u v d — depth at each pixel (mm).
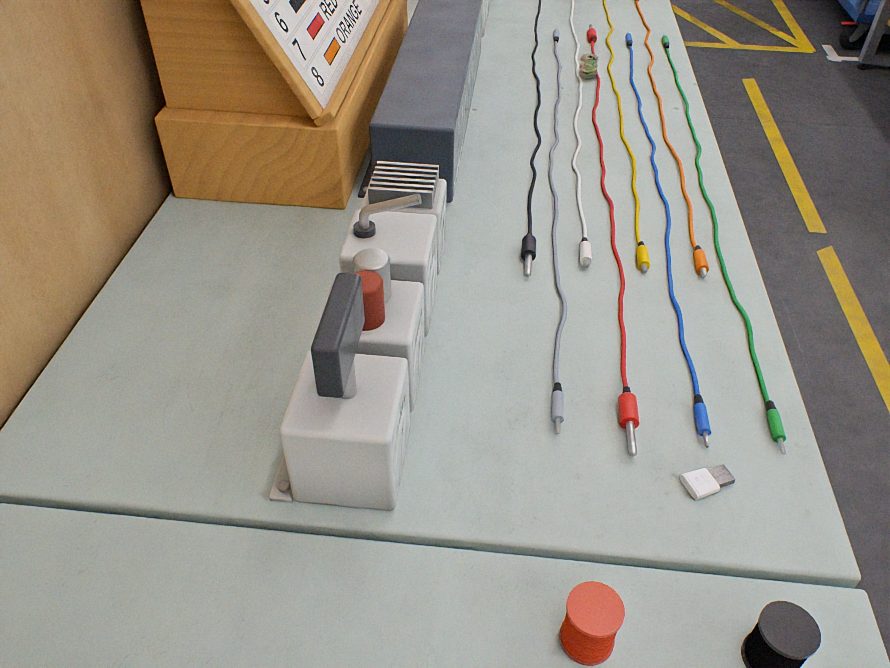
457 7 975
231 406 568
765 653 408
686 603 455
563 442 547
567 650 429
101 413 561
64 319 627
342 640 435
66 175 614
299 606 450
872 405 1668
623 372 593
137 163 728
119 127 690
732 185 2358
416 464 530
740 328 643
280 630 439
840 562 478
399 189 640
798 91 2881
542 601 455
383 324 527
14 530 485
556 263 702
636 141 890
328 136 715
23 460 527
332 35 781
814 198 2308
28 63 555
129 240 725
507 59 1064
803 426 562
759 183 2369
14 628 437
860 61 3032
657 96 976
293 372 596
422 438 548
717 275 698
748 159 2482
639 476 525
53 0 578
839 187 2359
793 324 1868
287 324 638
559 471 527
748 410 573
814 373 1740
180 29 682
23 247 567
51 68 583
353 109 770
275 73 701
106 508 505
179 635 435
